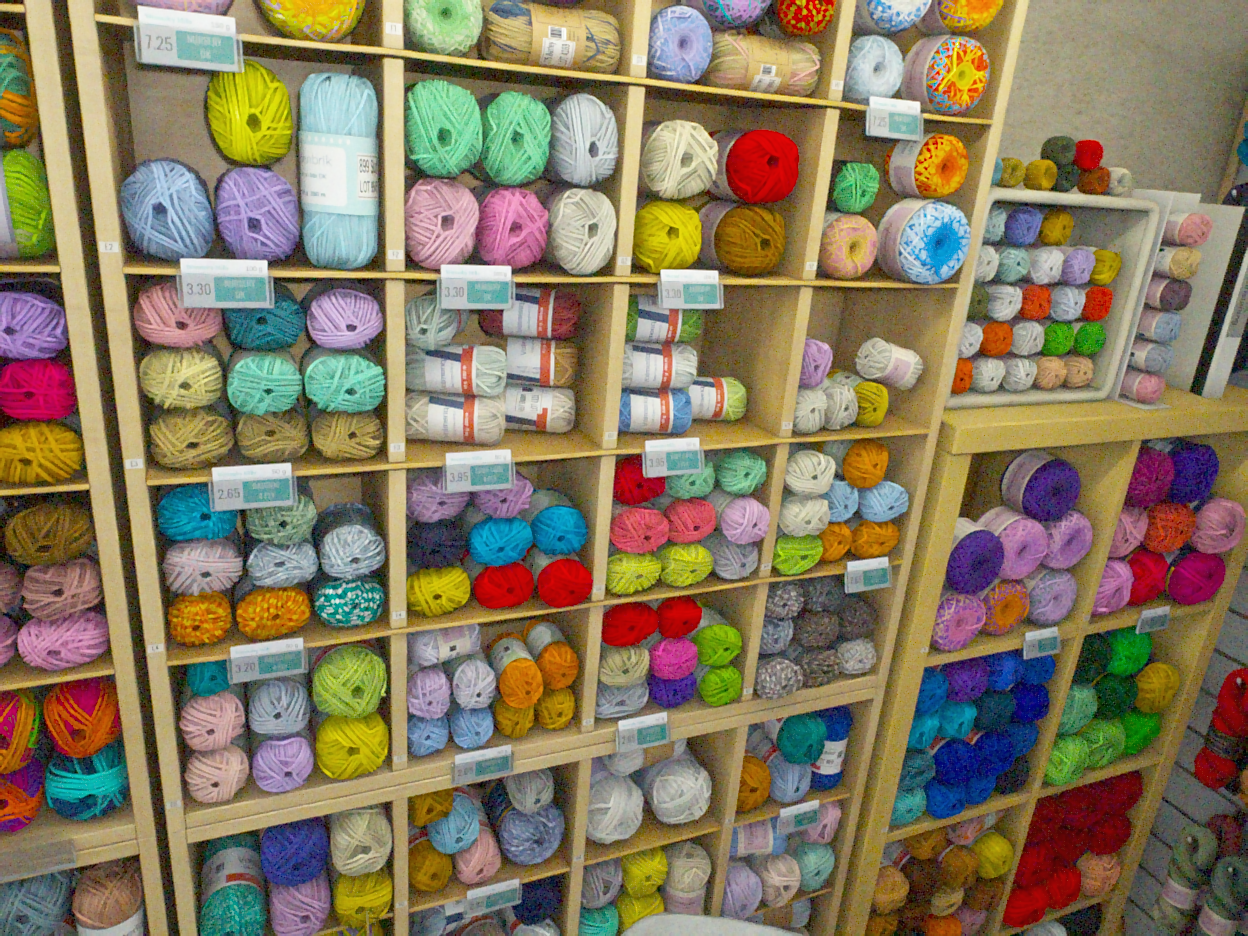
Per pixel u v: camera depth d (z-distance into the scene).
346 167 0.825
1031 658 1.543
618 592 1.123
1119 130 1.685
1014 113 1.575
